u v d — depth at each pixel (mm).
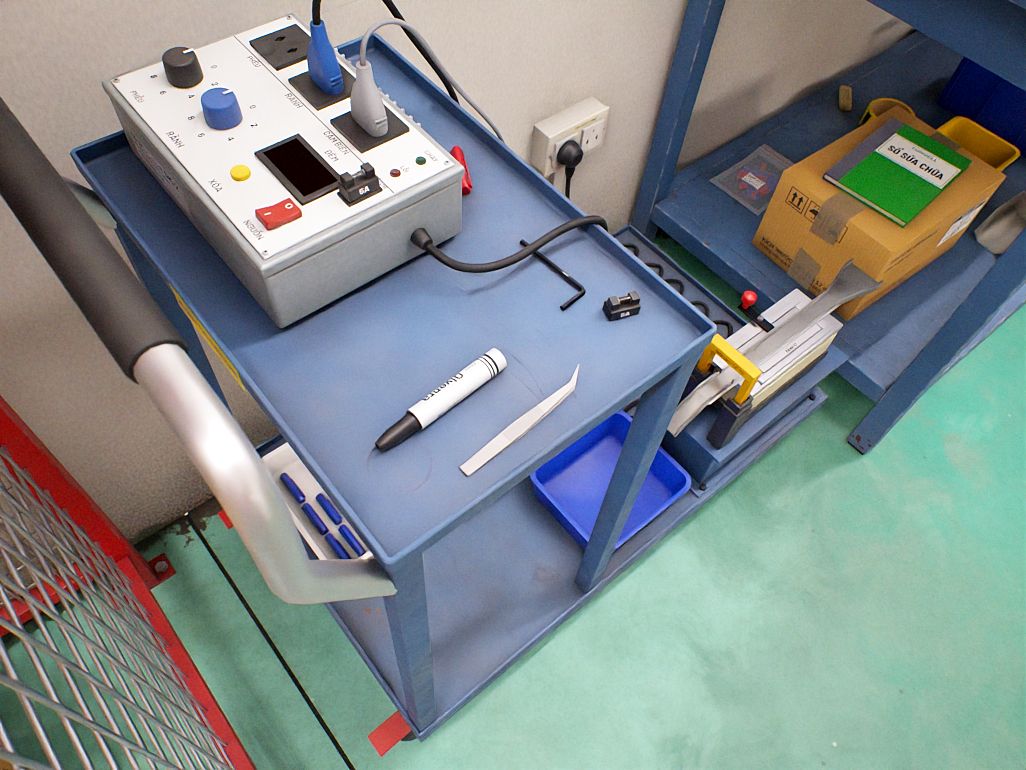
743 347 1046
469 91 1019
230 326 594
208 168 574
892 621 1222
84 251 398
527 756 1086
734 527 1293
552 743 1096
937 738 1132
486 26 962
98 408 972
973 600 1249
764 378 1021
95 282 388
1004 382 1491
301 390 566
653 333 614
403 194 574
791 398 1122
